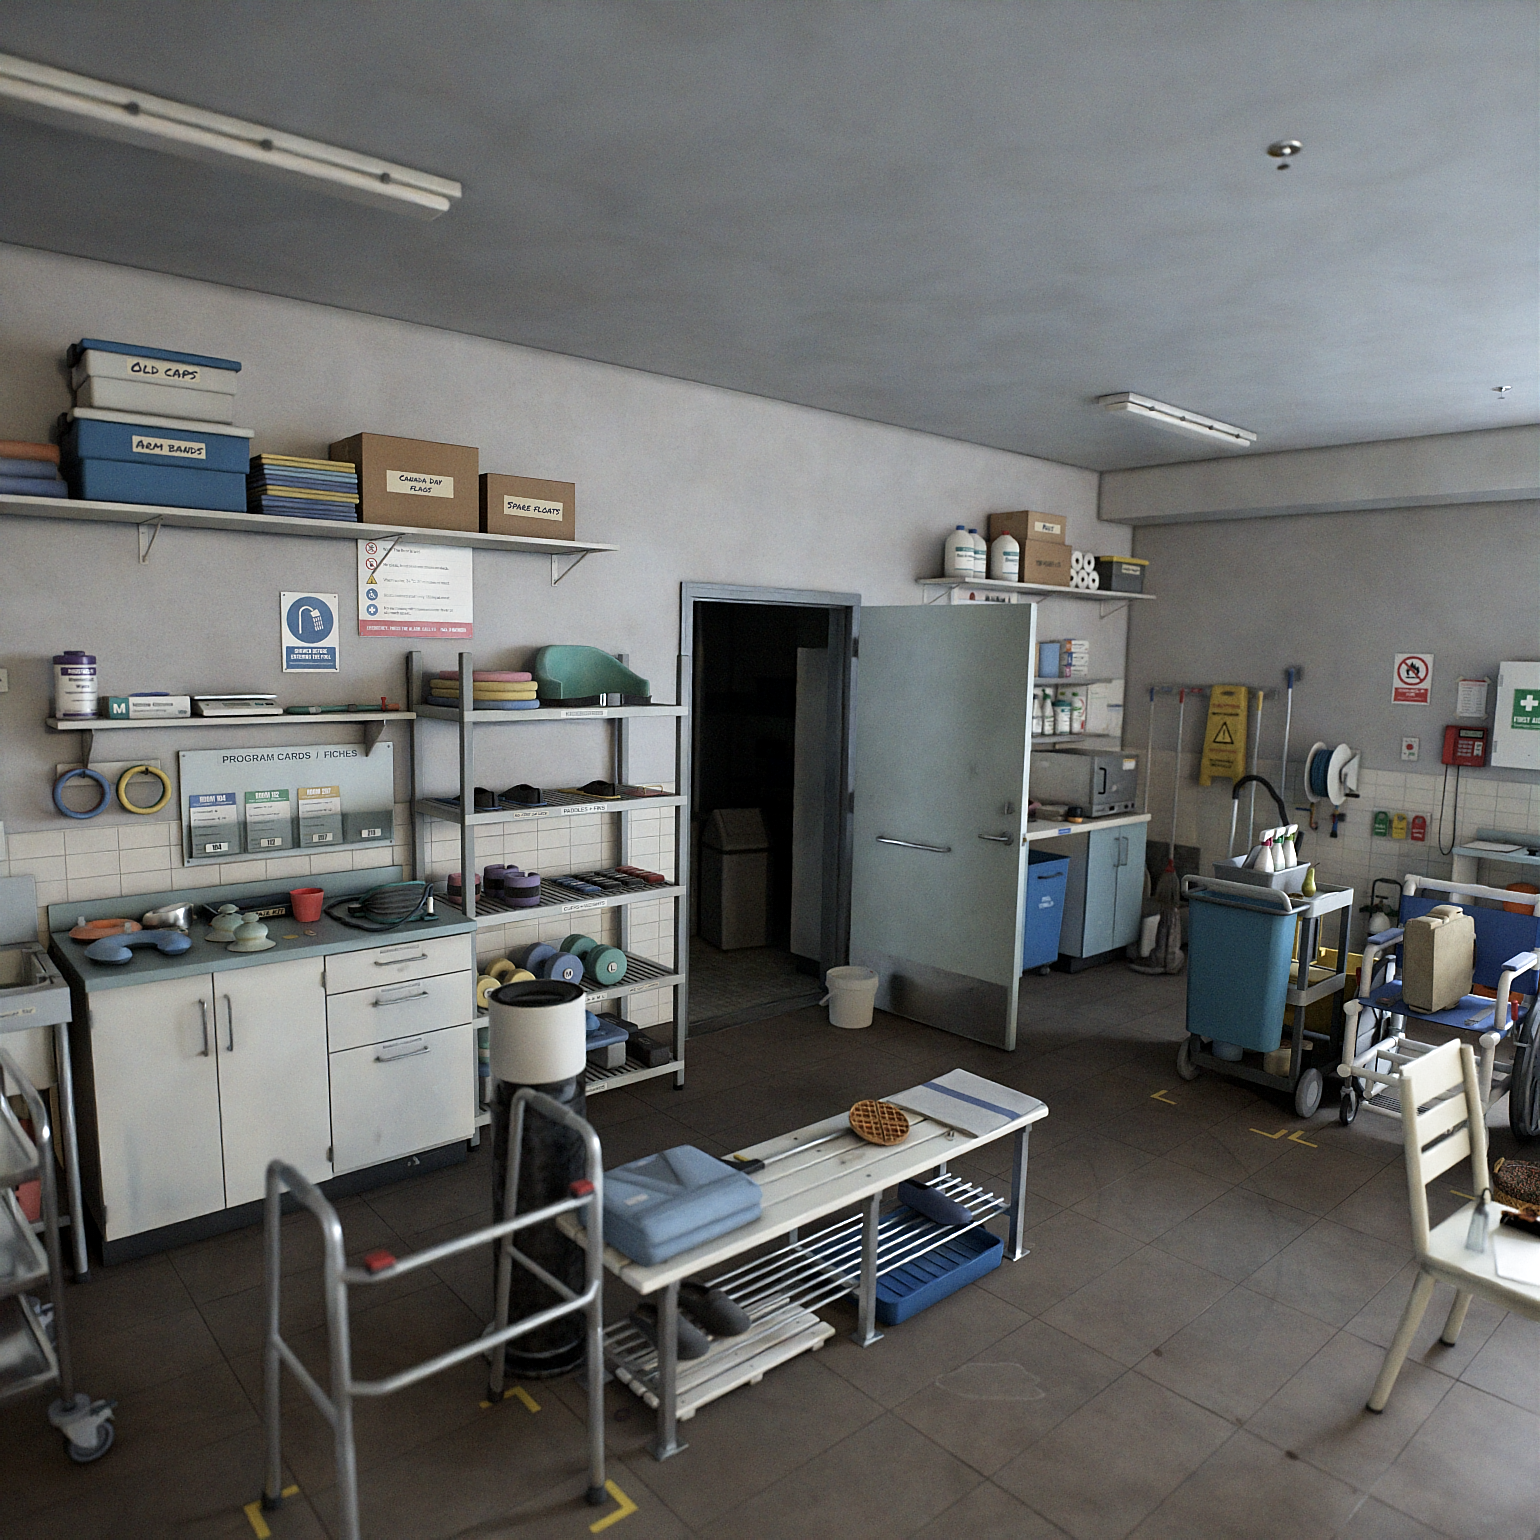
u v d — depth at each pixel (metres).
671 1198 2.530
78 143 2.511
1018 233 3.026
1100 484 6.954
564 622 4.539
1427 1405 2.647
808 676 6.087
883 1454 2.484
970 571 5.770
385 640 4.052
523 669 4.438
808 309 3.765
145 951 3.242
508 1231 2.046
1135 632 7.302
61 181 2.724
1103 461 6.573
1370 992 4.334
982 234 3.041
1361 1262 3.307
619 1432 2.540
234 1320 2.916
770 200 2.842
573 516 4.148
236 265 3.370
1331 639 6.346
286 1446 2.452
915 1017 5.462
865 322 3.901
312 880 3.945
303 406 3.771
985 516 6.247
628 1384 2.713
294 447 3.766
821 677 6.010
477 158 2.611
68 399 3.308
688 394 4.825
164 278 3.443
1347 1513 2.300
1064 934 6.366
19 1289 2.253
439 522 3.800
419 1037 3.646
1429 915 4.086
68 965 3.149
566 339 4.189
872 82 2.224
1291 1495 2.356
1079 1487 2.385
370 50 2.119
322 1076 3.442
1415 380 4.440
